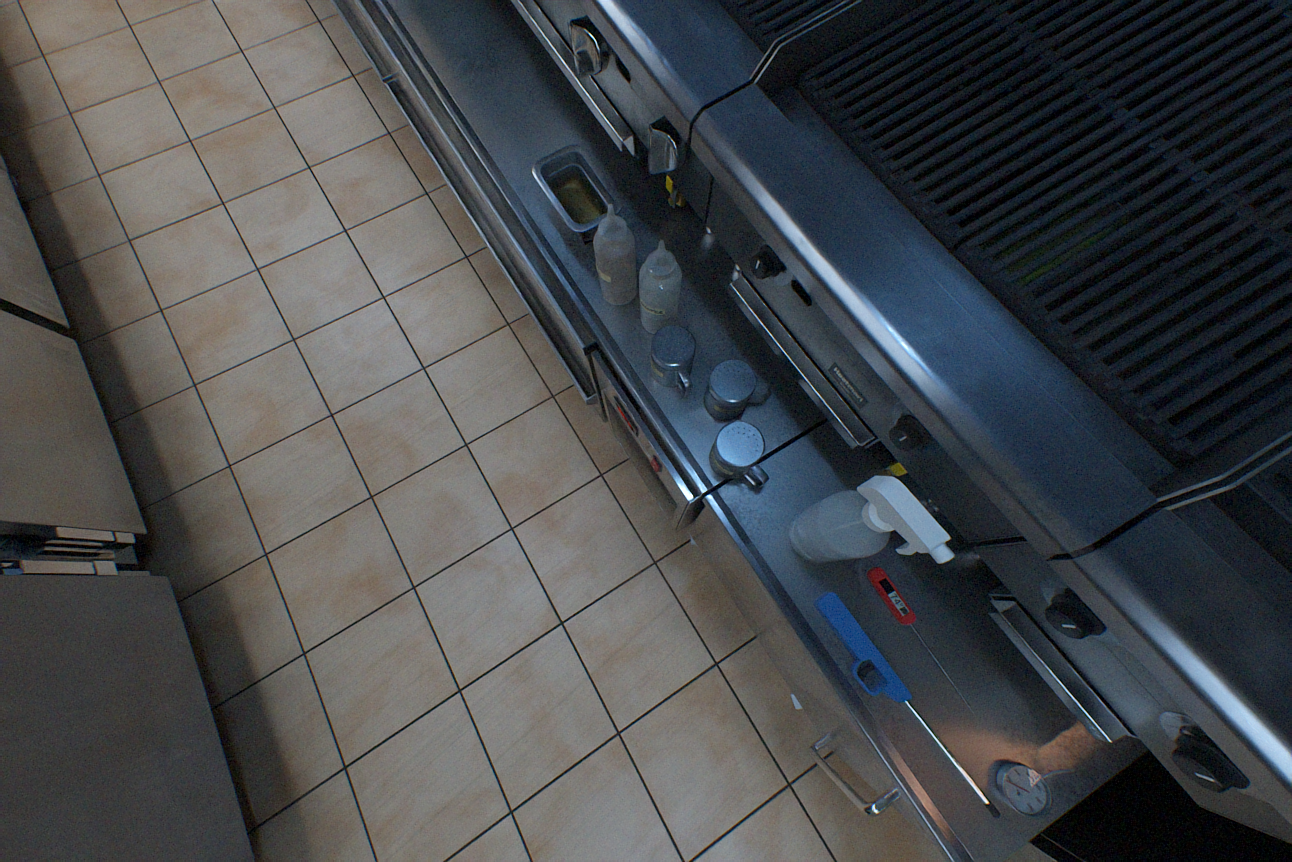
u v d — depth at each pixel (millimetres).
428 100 1103
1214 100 600
